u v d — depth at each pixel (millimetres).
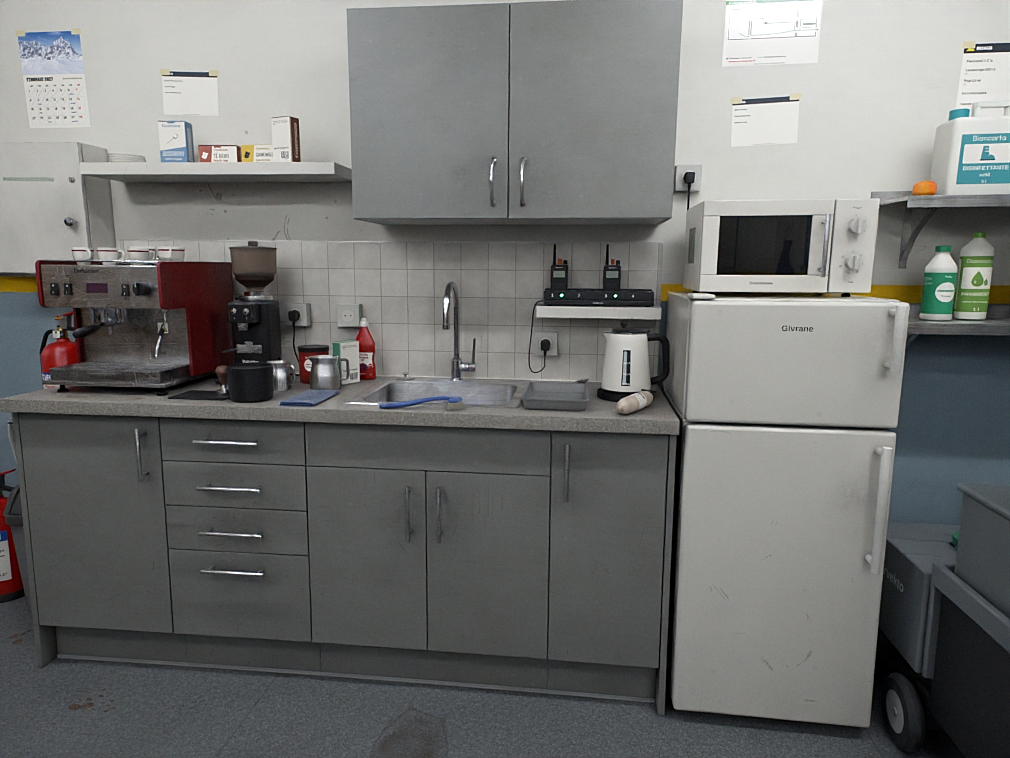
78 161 2482
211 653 2316
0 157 2515
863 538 1898
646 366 2161
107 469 2181
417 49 2114
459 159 2151
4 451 2879
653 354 2482
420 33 2106
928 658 1879
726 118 2336
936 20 2218
